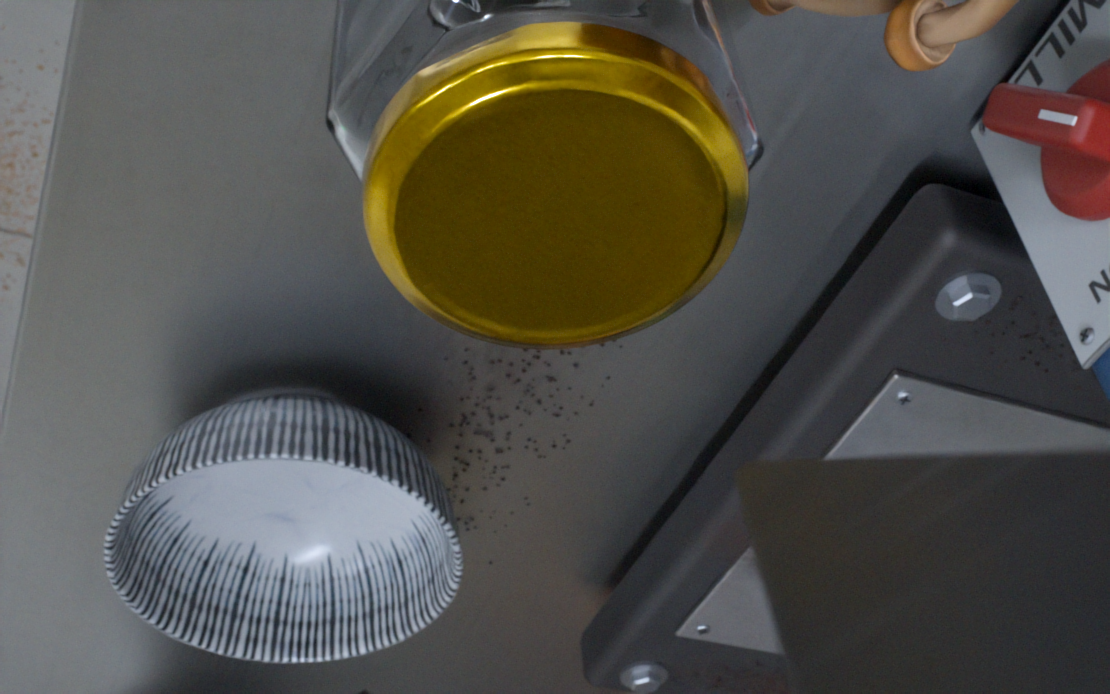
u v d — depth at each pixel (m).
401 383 0.403
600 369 0.403
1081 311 0.284
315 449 0.361
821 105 0.338
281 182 0.345
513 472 0.437
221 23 0.311
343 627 0.434
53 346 0.383
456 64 0.203
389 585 0.436
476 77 0.201
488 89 0.201
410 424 0.416
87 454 0.418
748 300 0.386
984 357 0.359
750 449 0.394
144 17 0.308
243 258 0.363
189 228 0.354
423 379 0.402
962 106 0.340
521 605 0.493
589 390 0.410
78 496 0.432
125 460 0.421
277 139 0.335
